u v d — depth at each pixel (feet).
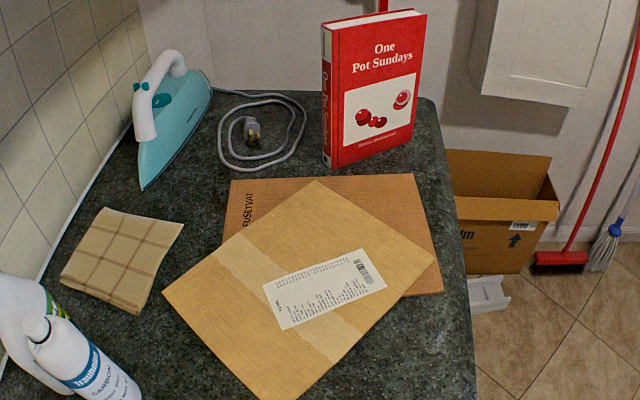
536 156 4.245
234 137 2.328
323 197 1.932
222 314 1.494
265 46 3.822
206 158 2.197
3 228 1.329
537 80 3.151
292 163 2.155
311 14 3.546
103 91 2.090
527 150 4.378
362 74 1.800
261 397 1.264
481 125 4.224
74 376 0.874
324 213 1.853
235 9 3.549
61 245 1.741
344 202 1.908
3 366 1.204
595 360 3.962
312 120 2.435
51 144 1.664
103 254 1.695
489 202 4.093
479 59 3.321
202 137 2.337
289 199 1.923
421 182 2.044
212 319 1.479
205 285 1.587
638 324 4.208
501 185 4.575
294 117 2.430
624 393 3.521
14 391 1.145
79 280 1.570
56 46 1.579
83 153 1.958
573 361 4.014
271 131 2.361
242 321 1.474
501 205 4.090
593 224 5.146
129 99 2.410
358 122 1.983
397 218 1.854
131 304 1.513
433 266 1.659
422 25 1.779
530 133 4.205
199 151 2.243
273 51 3.857
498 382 3.972
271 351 1.393
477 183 4.586
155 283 1.613
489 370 4.098
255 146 2.263
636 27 3.003
